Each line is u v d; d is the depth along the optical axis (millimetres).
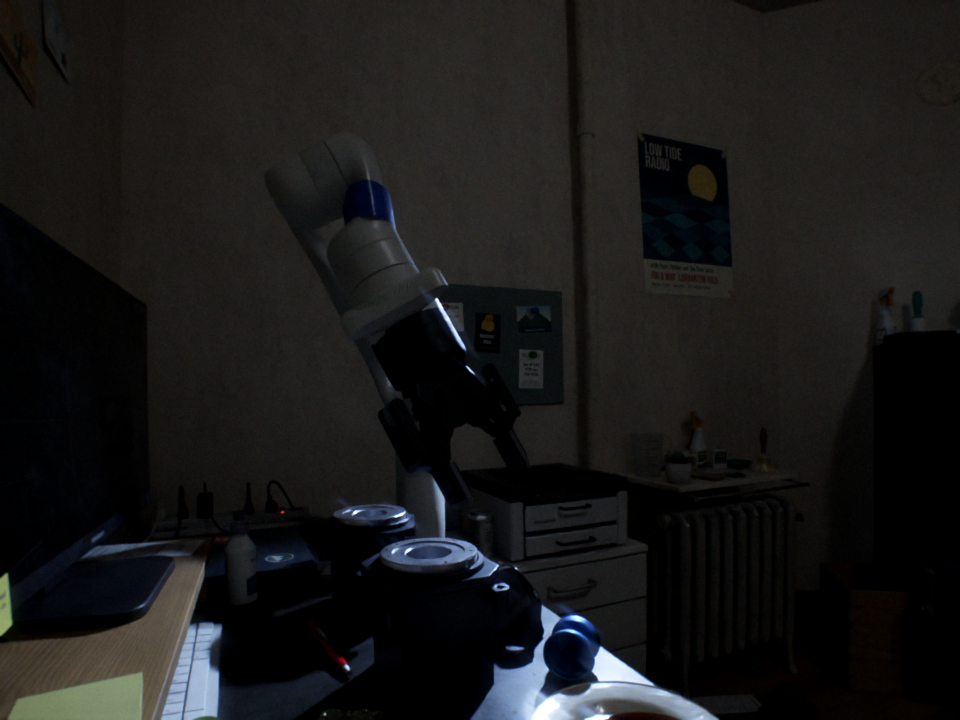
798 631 2177
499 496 1357
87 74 1043
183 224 1379
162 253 1360
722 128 2115
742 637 1781
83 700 336
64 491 468
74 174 980
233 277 1428
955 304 1978
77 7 972
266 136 1457
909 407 1705
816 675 1843
